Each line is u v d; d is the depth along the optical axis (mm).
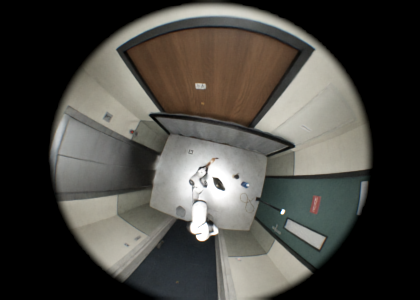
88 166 428
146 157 1575
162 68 333
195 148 1269
